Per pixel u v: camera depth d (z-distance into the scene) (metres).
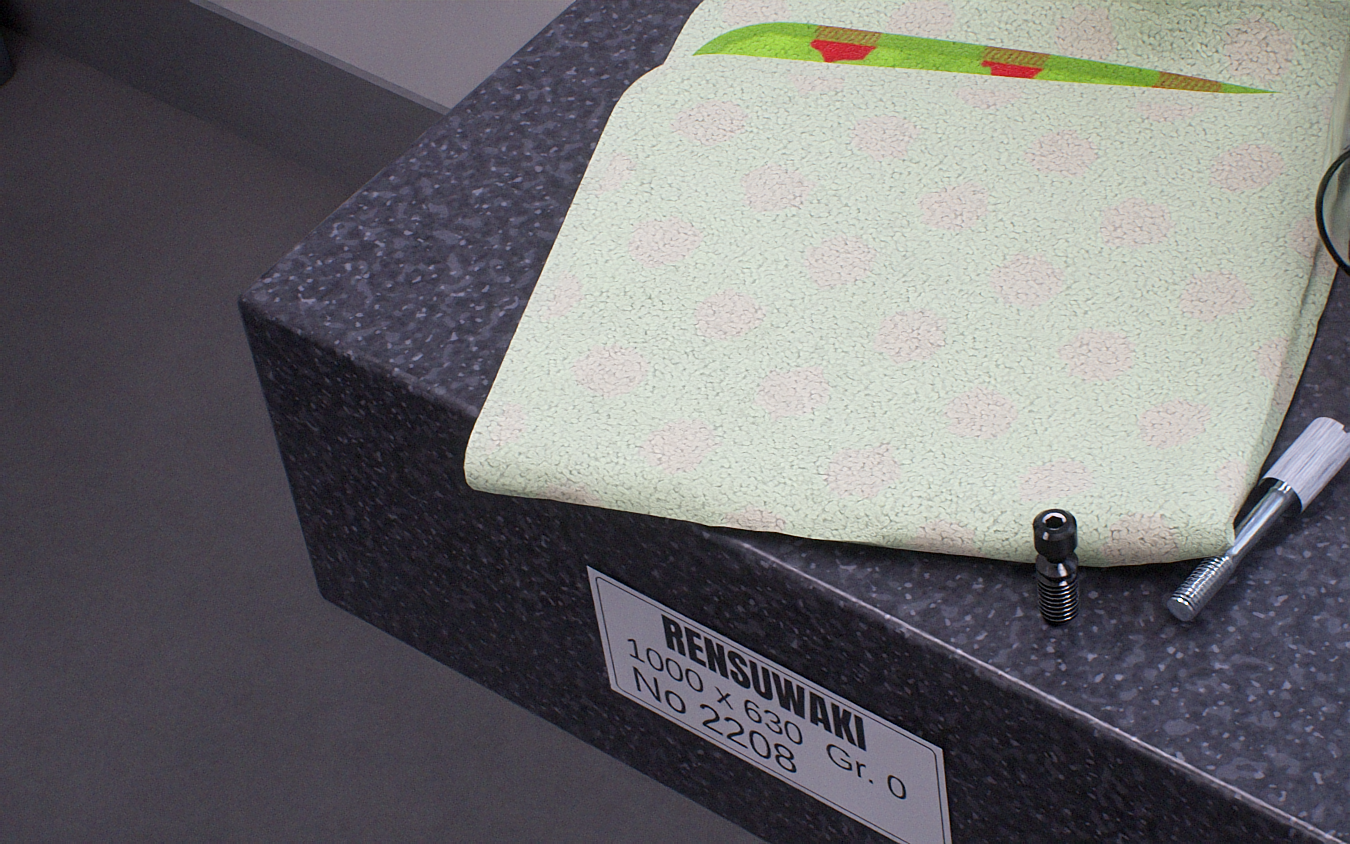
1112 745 0.657
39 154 2.137
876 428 0.706
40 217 2.097
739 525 0.697
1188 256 0.730
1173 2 0.769
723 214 0.755
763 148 0.768
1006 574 0.685
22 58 2.204
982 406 0.707
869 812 0.731
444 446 0.748
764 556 0.696
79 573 1.892
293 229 2.064
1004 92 0.771
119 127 2.147
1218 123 0.756
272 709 1.810
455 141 0.793
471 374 0.741
